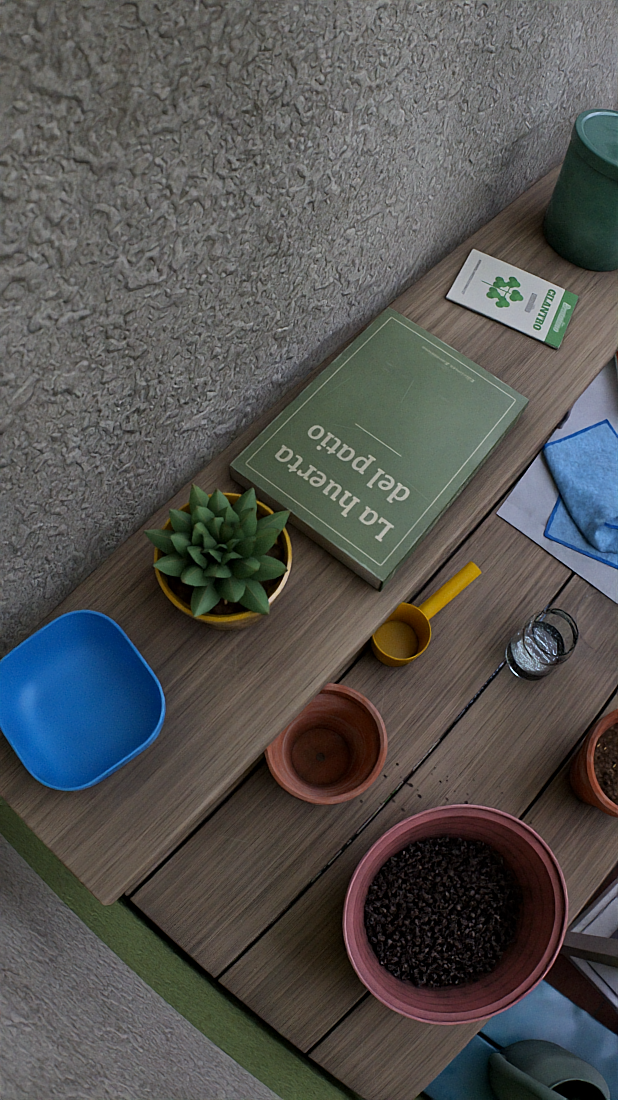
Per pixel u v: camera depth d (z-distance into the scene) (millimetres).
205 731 495
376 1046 733
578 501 979
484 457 556
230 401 563
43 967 432
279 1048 725
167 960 729
